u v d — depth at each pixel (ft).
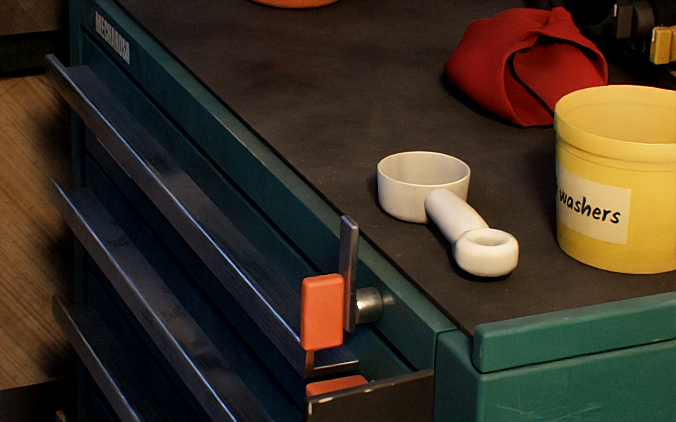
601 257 3.339
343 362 3.467
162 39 4.424
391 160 3.585
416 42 4.468
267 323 3.584
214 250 3.814
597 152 3.256
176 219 4.015
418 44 4.455
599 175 3.275
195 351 4.198
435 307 3.225
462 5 4.744
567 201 3.356
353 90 4.152
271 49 4.385
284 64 4.293
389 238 3.445
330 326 3.314
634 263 3.328
